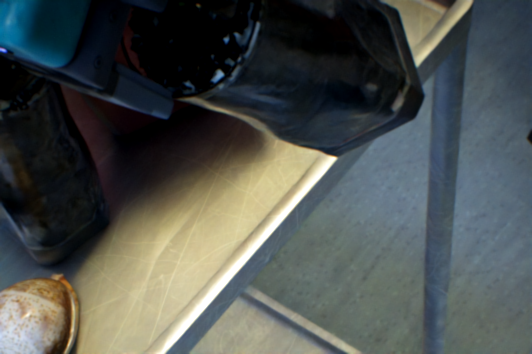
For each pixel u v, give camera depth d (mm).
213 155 898
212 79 515
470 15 925
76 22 450
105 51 468
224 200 877
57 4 439
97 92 481
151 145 908
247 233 860
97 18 459
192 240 862
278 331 1596
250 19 504
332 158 860
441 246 1179
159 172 895
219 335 1602
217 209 873
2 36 435
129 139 913
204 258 854
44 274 861
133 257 860
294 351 1578
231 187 882
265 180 882
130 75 495
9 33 432
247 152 896
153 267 854
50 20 439
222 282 818
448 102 1003
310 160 886
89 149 913
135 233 871
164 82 531
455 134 1041
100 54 466
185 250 859
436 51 906
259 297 1601
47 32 440
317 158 886
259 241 832
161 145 907
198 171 892
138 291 846
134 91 498
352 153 876
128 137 914
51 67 465
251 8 504
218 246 858
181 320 807
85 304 845
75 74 459
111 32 467
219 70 513
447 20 910
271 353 1581
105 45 467
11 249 875
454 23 908
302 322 1575
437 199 1116
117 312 839
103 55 468
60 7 441
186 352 821
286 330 1595
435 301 1264
